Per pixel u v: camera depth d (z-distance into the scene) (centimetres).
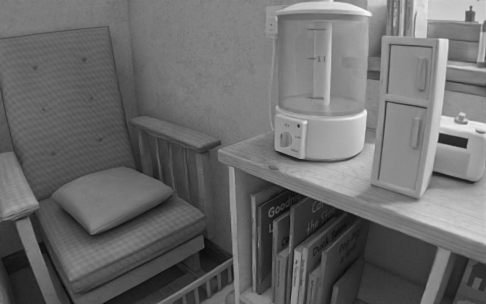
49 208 108.7
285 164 54.1
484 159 41.1
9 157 97.7
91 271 82.6
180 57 126.4
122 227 97.1
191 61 121.7
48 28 124.8
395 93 39.4
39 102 114.2
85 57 127.2
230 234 132.6
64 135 121.2
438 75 35.4
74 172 124.8
